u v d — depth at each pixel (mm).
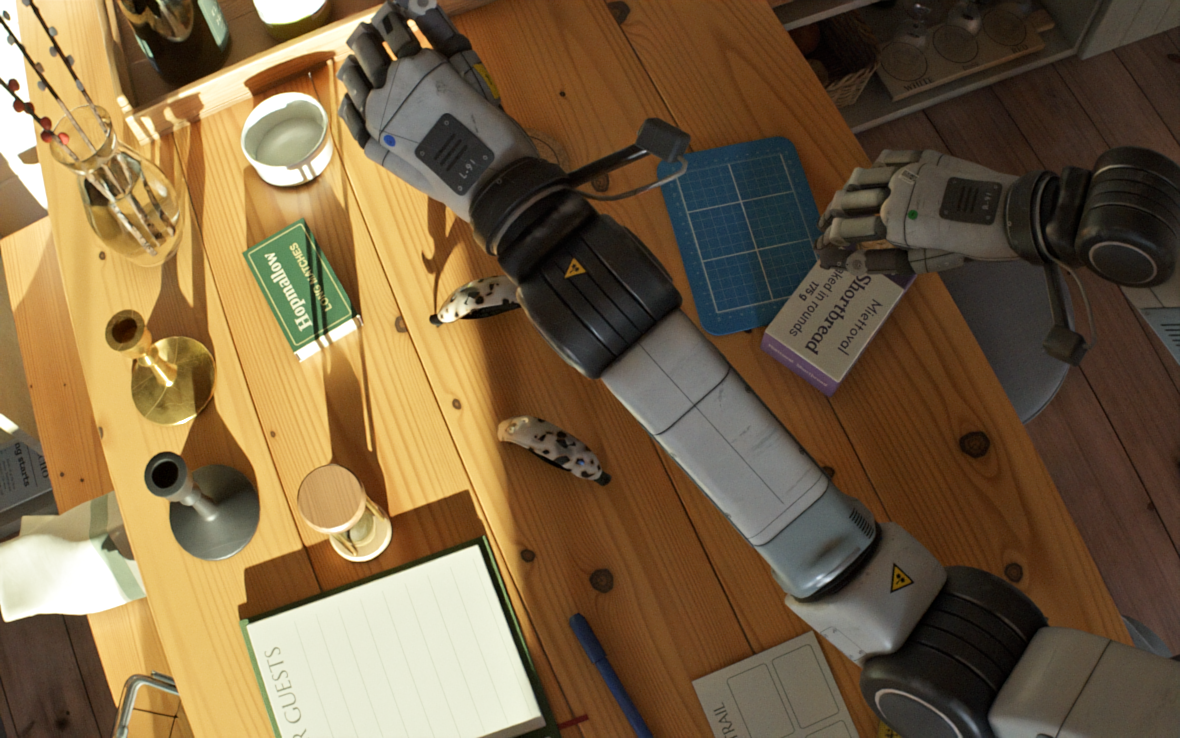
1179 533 1684
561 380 990
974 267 1307
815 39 1849
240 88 1080
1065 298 1298
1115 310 1823
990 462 959
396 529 945
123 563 1165
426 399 985
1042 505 944
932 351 996
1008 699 625
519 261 661
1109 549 1679
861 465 962
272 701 883
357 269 1030
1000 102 1975
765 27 1121
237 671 902
